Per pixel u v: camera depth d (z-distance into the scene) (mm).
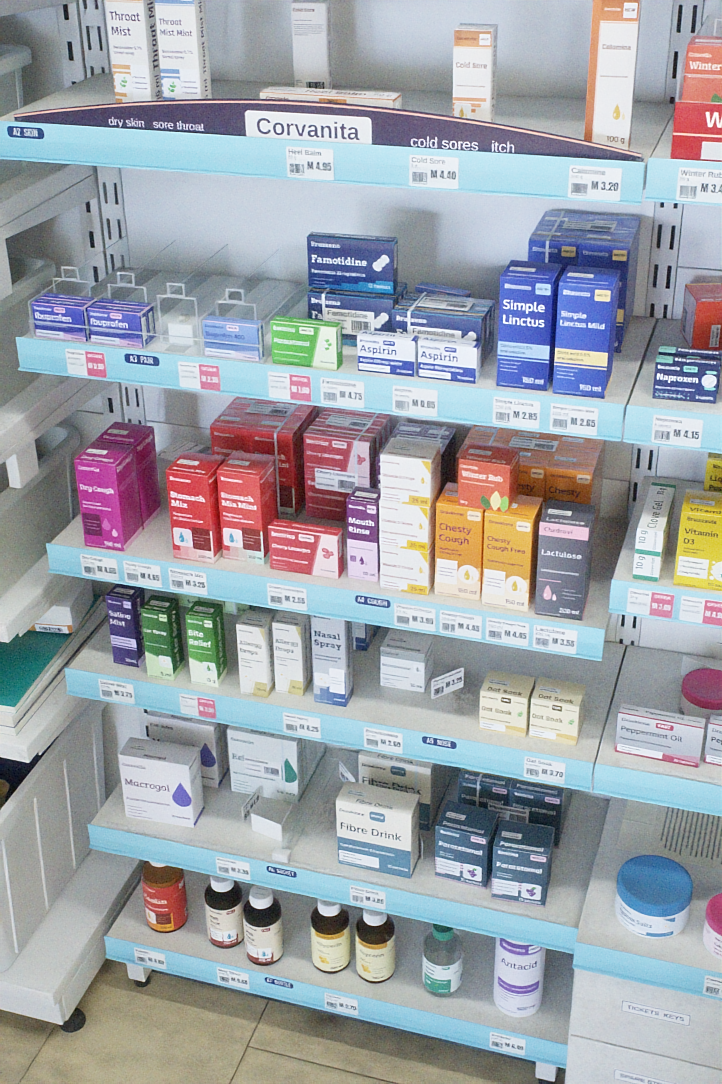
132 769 2056
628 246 1577
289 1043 2181
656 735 1740
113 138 1533
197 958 2158
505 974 2021
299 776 2110
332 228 1816
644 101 1622
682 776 1726
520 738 1800
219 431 1862
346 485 1860
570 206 1708
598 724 1823
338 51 1702
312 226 1823
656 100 1617
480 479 1633
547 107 1602
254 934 2116
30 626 1883
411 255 1801
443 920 1958
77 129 1541
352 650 1855
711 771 1738
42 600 1904
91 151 1548
